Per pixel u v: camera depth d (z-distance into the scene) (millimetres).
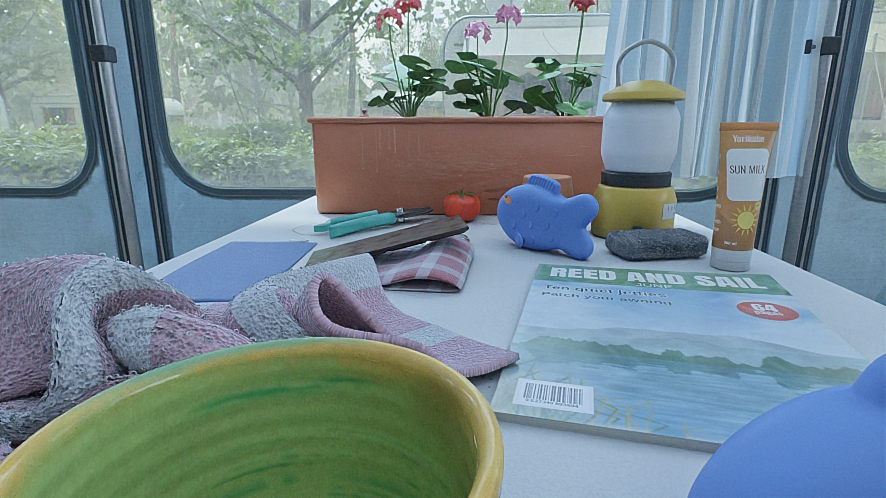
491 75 873
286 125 11475
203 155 3157
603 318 368
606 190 638
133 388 113
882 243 1143
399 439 133
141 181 1201
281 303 260
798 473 114
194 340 194
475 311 397
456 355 307
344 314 268
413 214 748
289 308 281
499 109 5813
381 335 234
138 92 1147
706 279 456
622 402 256
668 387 271
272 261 535
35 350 205
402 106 870
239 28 9339
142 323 200
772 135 486
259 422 135
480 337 348
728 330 345
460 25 5642
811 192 1118
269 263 527
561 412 248
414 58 803
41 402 185
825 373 285
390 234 555
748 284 439
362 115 805
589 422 239
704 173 1105
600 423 238
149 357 196
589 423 239
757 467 119
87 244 1257
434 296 432
